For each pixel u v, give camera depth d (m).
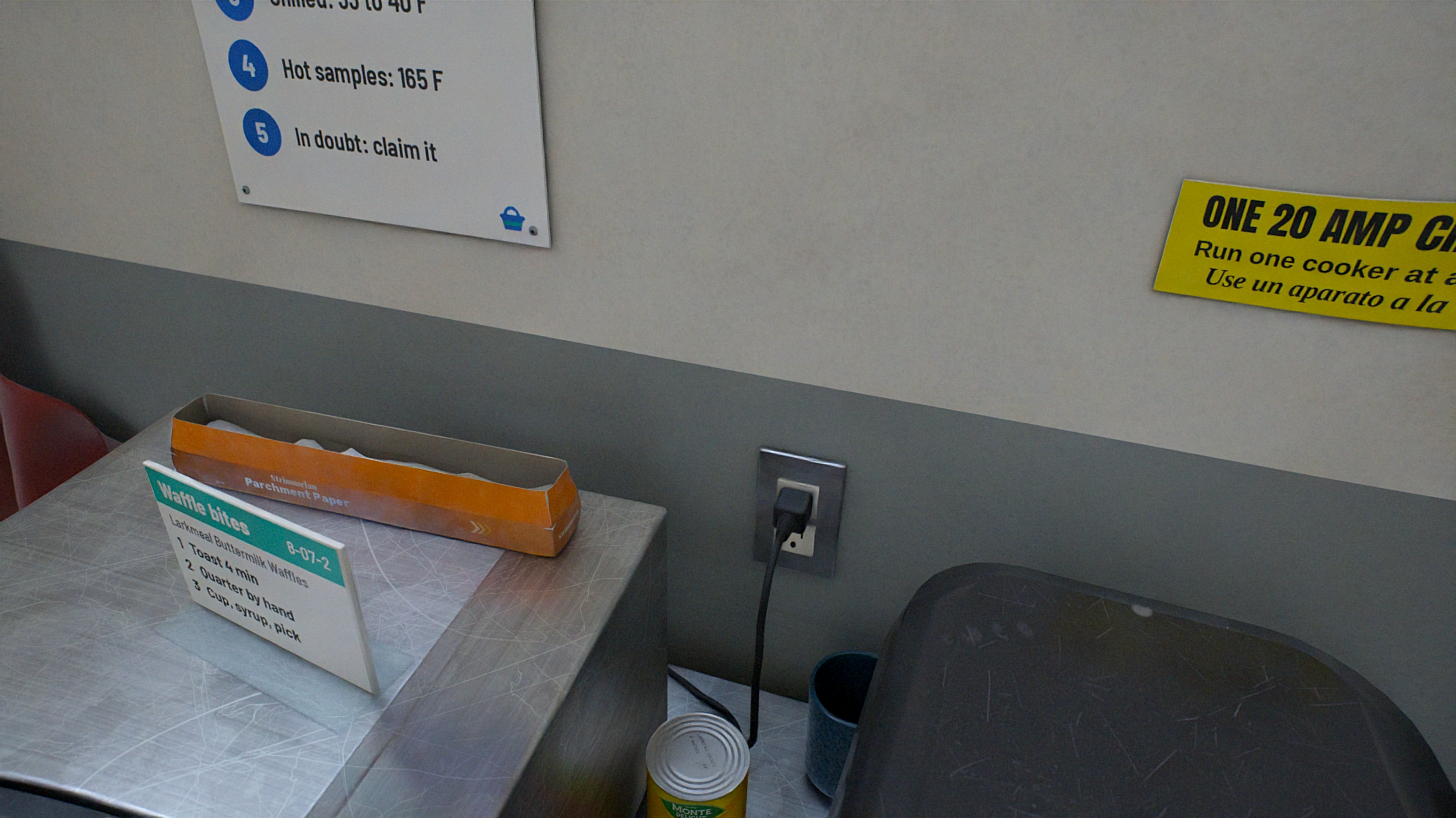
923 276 0.609
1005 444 0.649
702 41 0.583
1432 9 0.459
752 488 0.745
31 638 0.529
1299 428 0.573
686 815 0.635
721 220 0.638
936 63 0.542
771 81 0.580
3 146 0.847
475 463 0.634
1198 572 0.646
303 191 0.744
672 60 0.595
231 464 0.641
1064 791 0.394
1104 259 0.564
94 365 0.966
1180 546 0.641
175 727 0.476
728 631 0.835
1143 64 0.505
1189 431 0.599
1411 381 0.539
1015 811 0.385
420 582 0.576
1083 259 0.569
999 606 0.493
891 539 0.723
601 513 0.639
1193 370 0.579
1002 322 0.606
